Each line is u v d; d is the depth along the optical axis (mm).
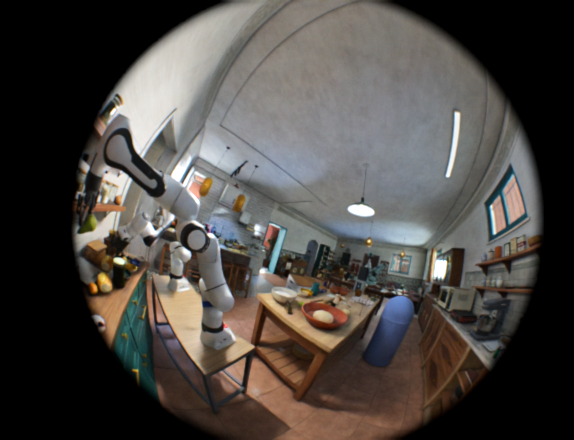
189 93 466
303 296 1381
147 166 144
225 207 3769
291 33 302
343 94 944
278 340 1134
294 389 536
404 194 2271
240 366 650
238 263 2520
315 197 3835
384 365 856
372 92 802
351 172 2286
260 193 4730
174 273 628
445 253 1988
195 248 325
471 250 1111
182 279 698
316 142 1815
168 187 237
